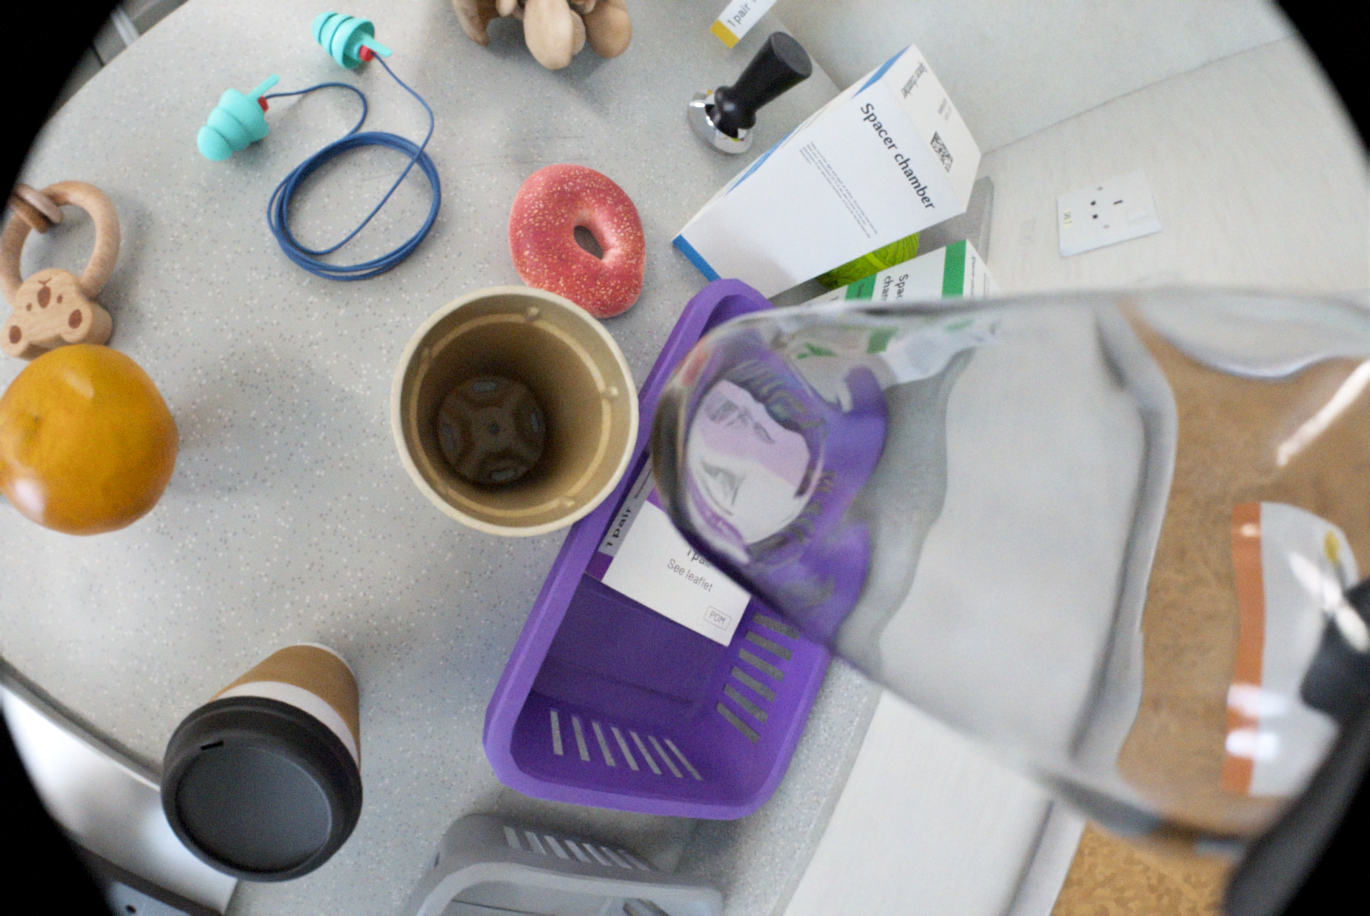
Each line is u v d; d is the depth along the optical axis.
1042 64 0.354
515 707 0.161
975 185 0.441
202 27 0.126
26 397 0.066
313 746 0.100
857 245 0.227
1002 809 0.178
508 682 0.162
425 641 0.206
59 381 0.074
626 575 0.238
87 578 0.115
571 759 0.190
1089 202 0.310
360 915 0.164
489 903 0.204
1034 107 0.401
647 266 0.286
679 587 0.255
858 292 0.306
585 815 0.246
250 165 0.157
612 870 0.186
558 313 0.174
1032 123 0.418
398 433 0.136
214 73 0.137
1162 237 0.248
